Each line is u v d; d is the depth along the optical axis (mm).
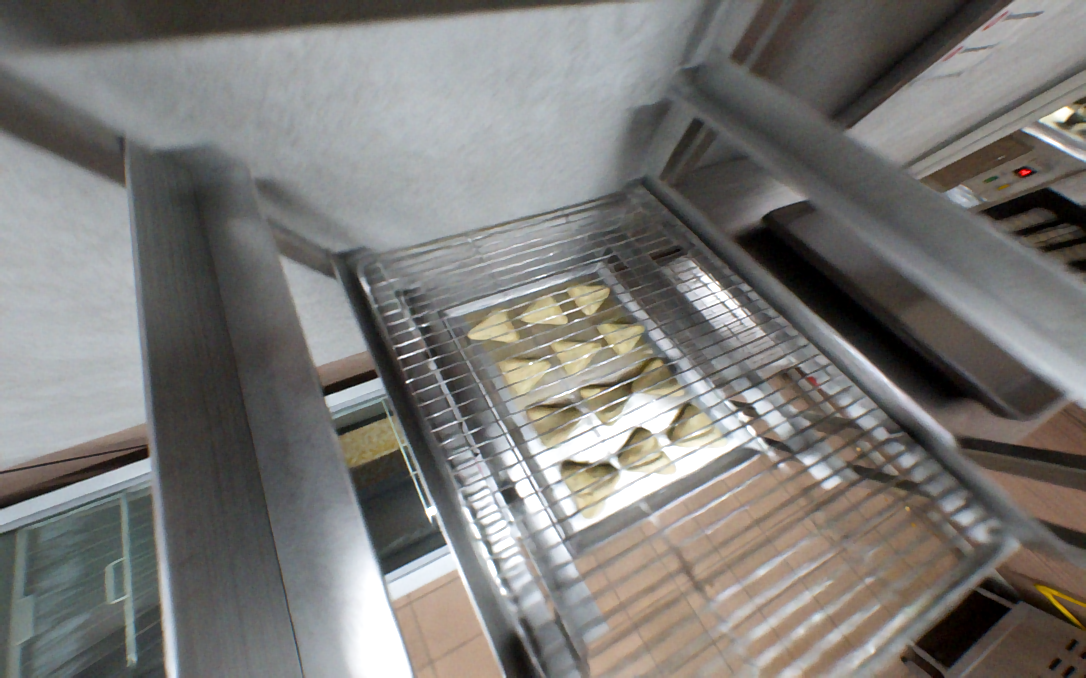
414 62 138
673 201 264
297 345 98
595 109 205
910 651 1091
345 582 73
